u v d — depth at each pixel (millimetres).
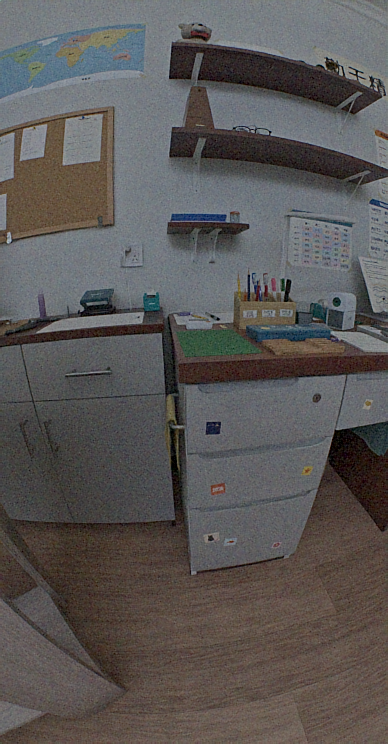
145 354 703
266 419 549
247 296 773
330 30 535
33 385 694
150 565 822
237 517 656
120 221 888
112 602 679
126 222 893
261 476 609
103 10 450
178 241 943
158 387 742
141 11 481
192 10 499
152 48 592
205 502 619
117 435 784
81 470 818
